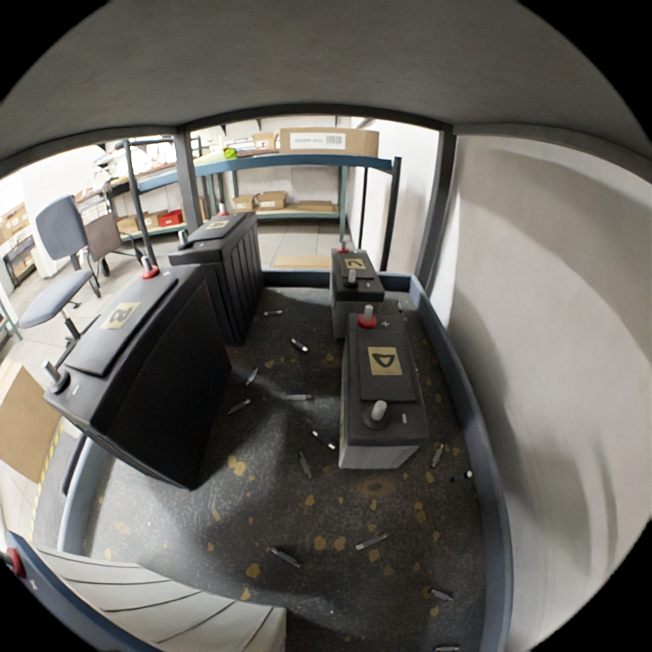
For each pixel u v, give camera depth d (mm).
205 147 1710
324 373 323
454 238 392
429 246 448
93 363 113
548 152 119
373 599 112
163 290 177
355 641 73
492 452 186
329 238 2162
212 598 97
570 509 80
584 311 123
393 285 484
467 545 138
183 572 121
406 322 406
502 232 249
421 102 197
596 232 91
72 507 112
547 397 169
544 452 152
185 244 255
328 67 129
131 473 193
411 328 394
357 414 177
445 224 422
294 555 153
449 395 288
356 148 467
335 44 82
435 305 493
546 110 64
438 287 477
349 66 123
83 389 101
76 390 99
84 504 133
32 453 404
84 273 818
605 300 94
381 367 207
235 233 294
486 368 300
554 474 125
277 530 172
